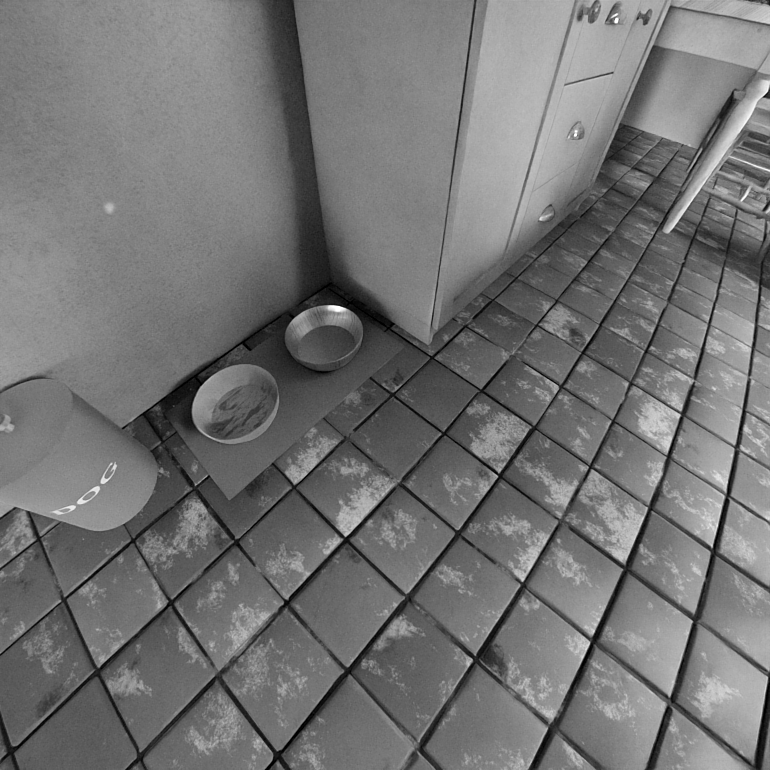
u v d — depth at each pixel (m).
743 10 0.825
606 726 0.464
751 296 1.143
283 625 0.543
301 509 0.665
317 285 1.032
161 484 0.677
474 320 0.992
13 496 0.428
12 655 0.478
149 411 0.780
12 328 0.482
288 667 0.506
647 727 0.461
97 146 0.448
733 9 0.837
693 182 1.195
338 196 0.789
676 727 0.459
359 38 0.497
